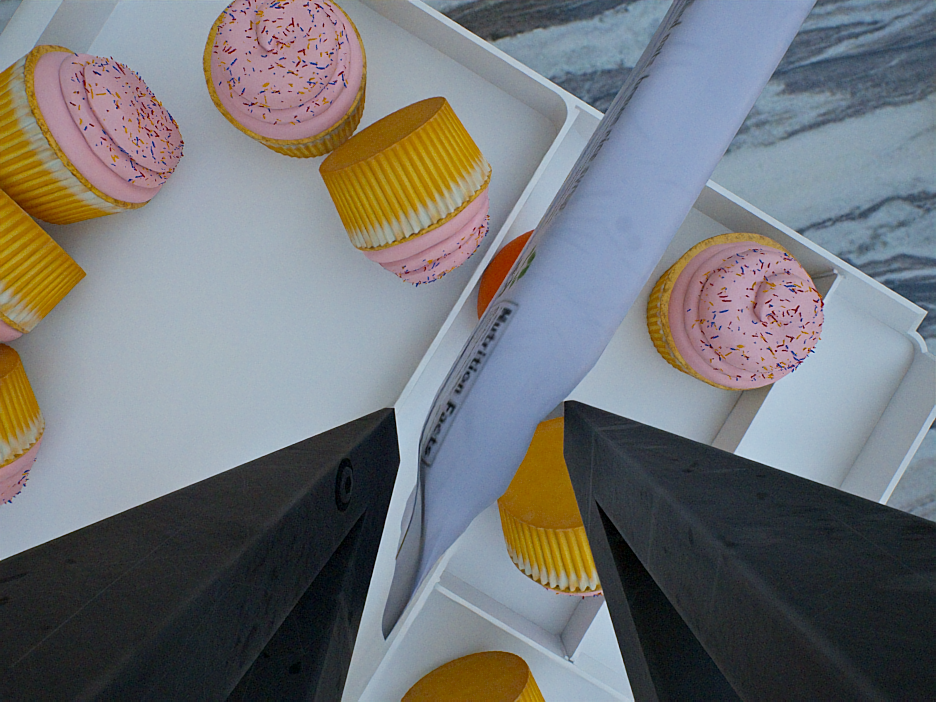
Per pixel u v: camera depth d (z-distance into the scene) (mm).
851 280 266
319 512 66
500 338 84
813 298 229
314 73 226
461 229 237
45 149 220
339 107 242
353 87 243
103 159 227
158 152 237
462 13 286
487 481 83
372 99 280
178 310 276
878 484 264
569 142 278
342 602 74
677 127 85
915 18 293
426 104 241
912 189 292
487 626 278
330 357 278
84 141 223
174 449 275
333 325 278
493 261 258
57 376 273
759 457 283
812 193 290
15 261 225
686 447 70
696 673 65
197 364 276
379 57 280
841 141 291
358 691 264
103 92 223
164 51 277
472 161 234
